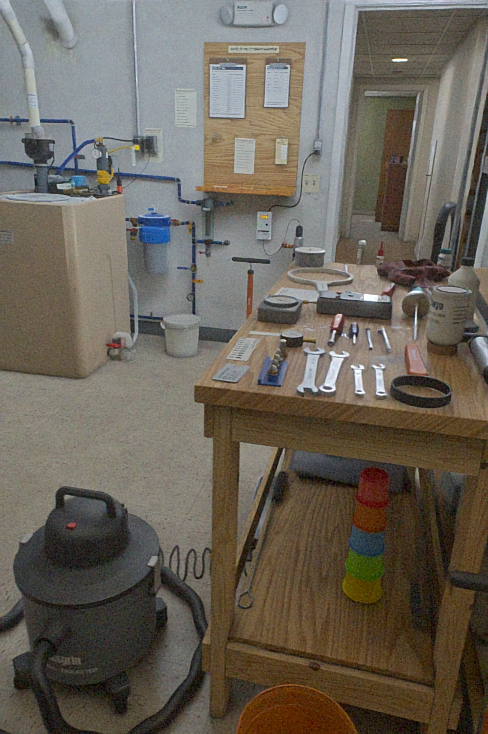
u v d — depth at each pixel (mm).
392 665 1287
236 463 1220
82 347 3302
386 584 1520
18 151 3905
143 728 1358
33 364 3389
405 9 3178
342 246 8044
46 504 2215
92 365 3438
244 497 2297
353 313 1532
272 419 1100
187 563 1923
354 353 1267
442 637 1221
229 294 3929
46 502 2227
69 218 3027
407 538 1699
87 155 3808
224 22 3316
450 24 4378
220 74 3429
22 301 3254
